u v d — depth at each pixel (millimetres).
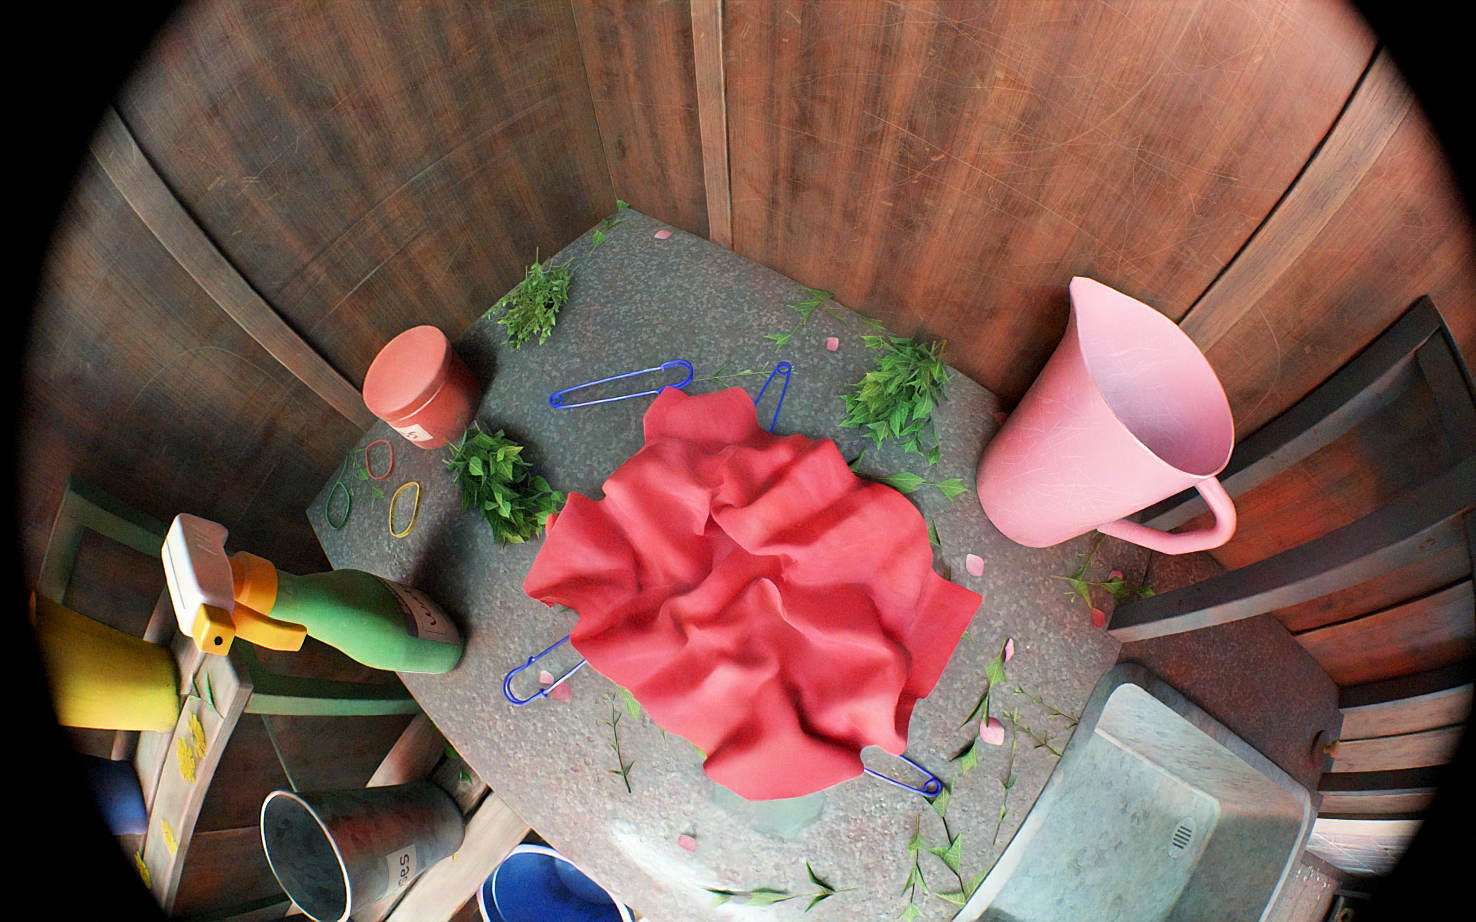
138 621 154
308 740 432
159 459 168
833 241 376
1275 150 101
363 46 165
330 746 484
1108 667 283
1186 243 181
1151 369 245
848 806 251
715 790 256
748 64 267
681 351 402
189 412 188
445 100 260
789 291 435
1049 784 246
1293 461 179
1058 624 301
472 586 309
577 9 276
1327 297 123
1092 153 185
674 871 229
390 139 243
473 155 322
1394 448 117
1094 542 328
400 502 336
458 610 301
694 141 364
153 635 154
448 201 332
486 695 275
